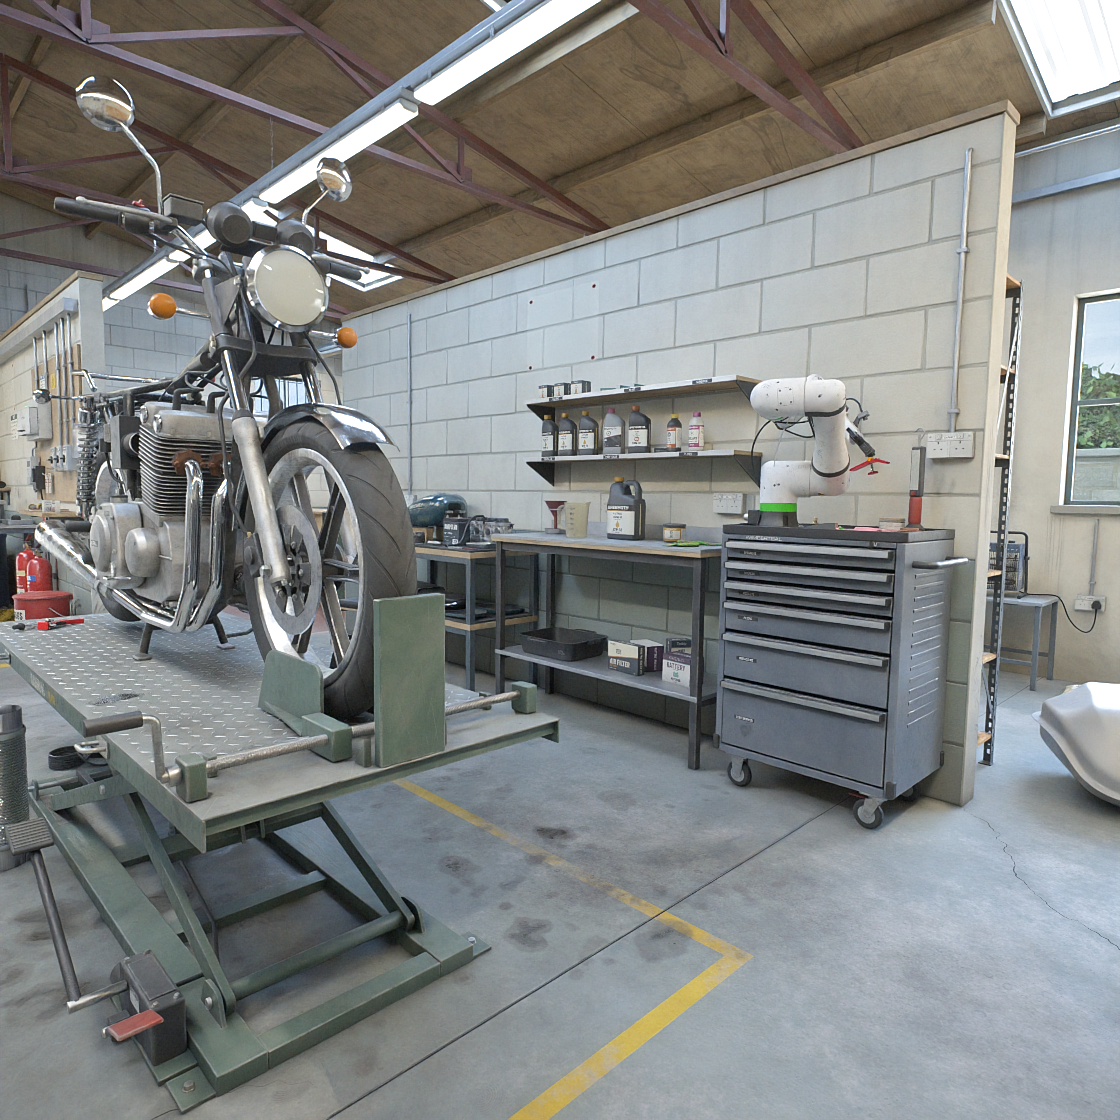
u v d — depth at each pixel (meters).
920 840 2.430
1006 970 1.763
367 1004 1.574
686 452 3.201
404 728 1.354
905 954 1.820
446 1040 1.514
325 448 1.452
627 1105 1.358
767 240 3.129
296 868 2.197
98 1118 1.315
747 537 2.724
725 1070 1.444
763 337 3.165
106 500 2.733
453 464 4.769
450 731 1.538
